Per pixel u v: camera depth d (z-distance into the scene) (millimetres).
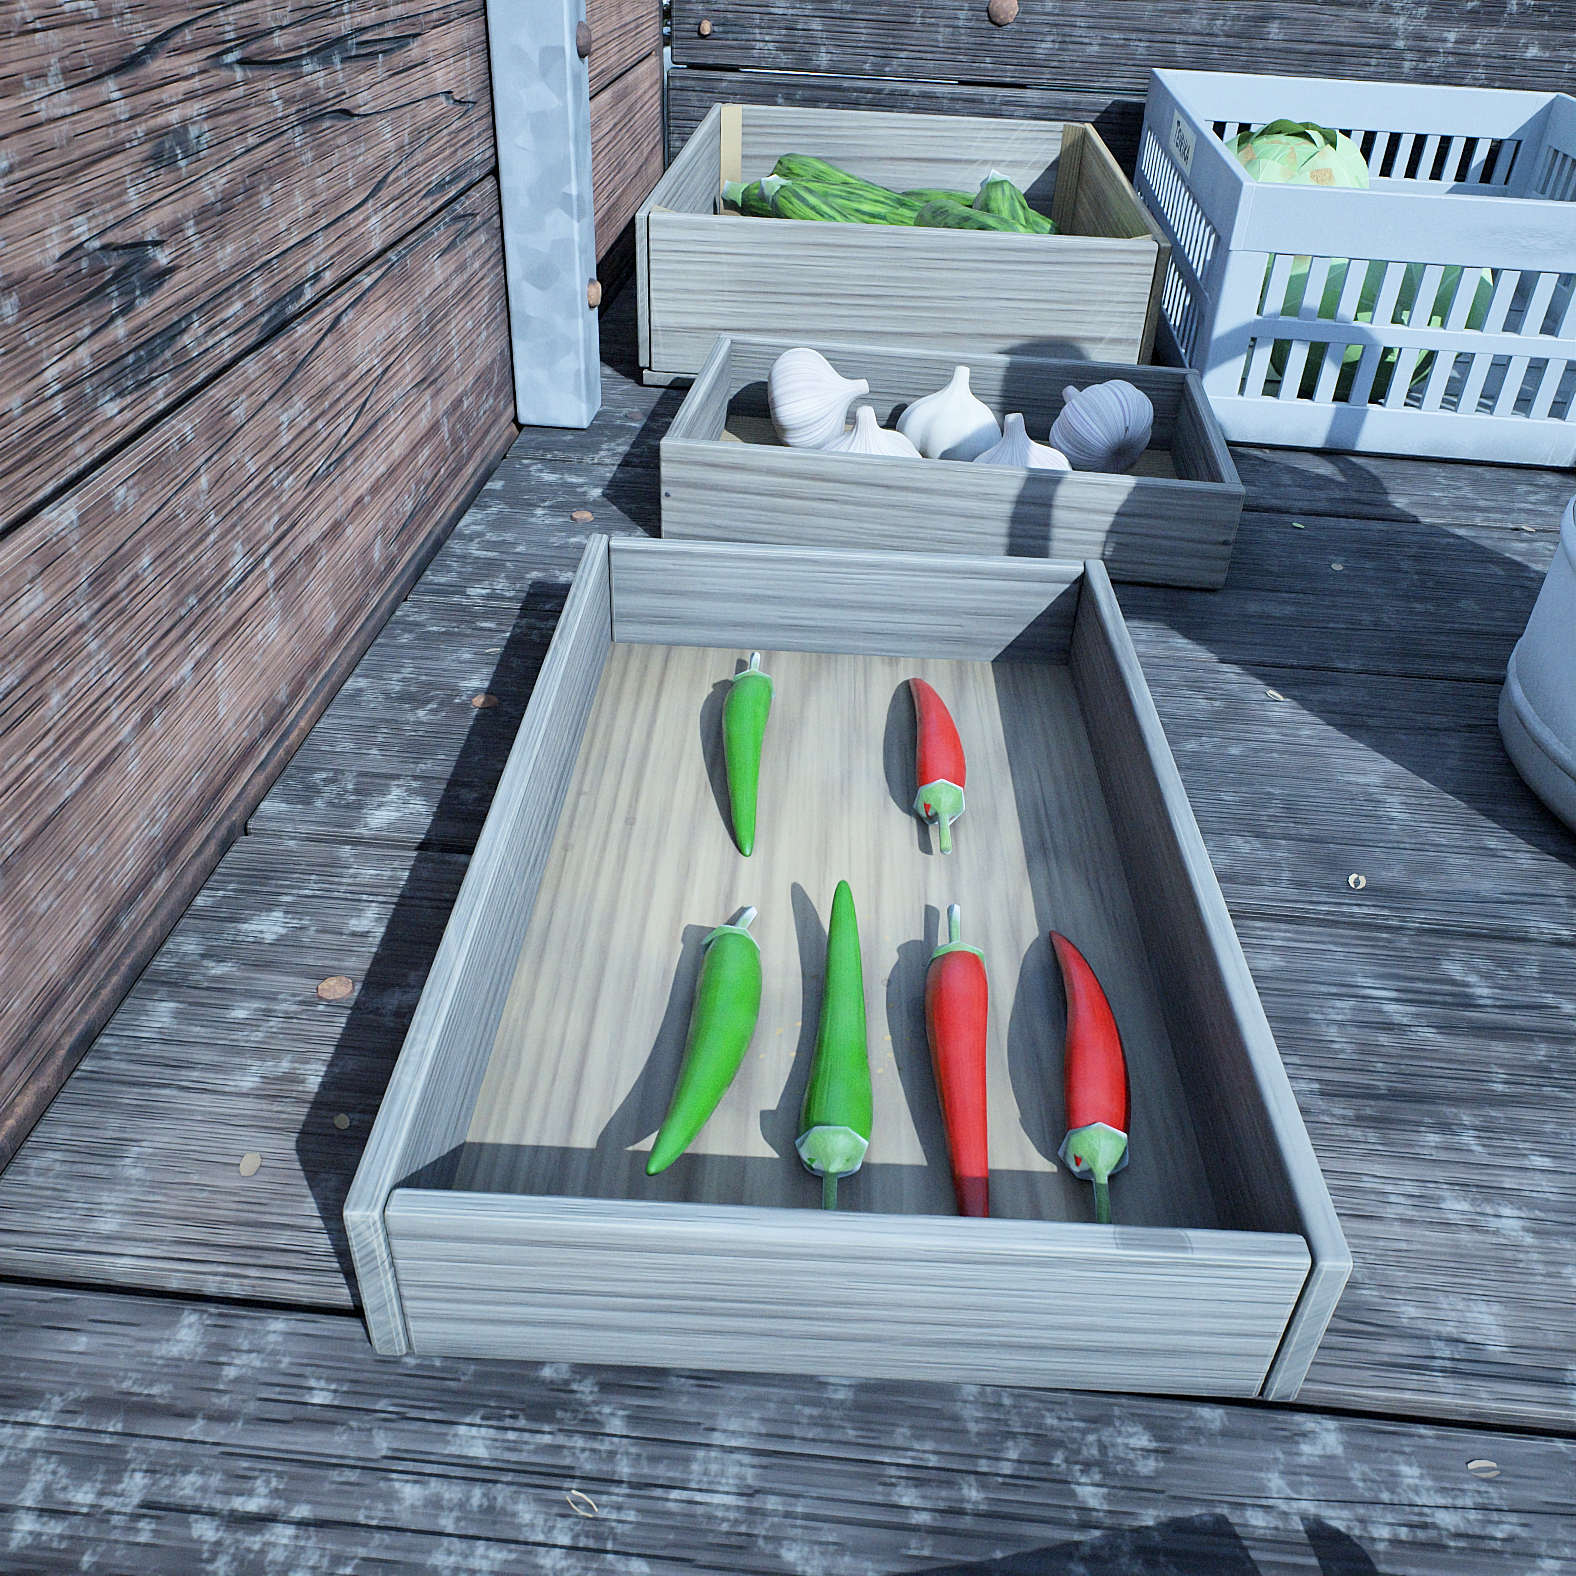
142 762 394
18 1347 296
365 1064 367
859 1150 324
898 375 747
